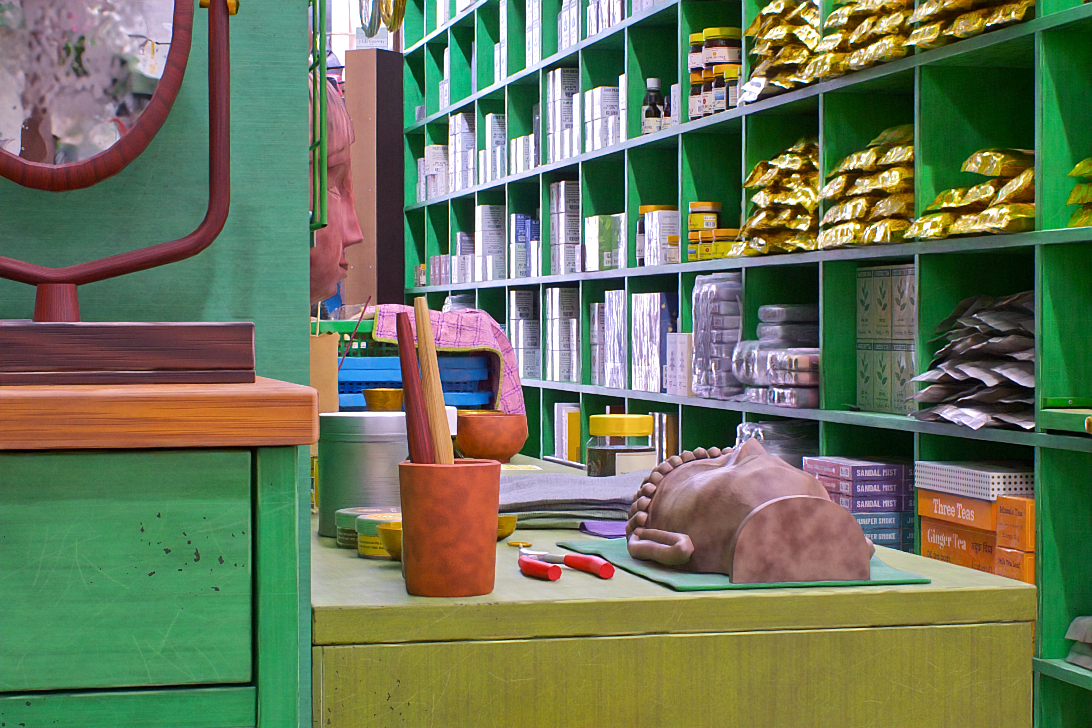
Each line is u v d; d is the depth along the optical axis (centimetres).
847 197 402.2
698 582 153.8
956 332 357.1
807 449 442.2
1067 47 325.2
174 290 140.8
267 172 142.0
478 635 146.6
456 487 148.3
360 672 144.9
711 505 160.0
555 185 621.2
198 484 98.9
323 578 160.1
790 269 456.9
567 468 280.6
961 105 369.3
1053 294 325.3
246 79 141.6
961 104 369.3
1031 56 356.0
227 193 131.4
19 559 97.2
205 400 97.5
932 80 368.1
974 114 369.8
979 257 370.4
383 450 189.2
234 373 104.4
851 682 152.3
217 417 97.6
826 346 411.9
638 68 541.3
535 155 638.6
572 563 164.8
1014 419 332.3
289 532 99.6
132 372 103.2
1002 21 334.4
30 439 95.9
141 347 103.3
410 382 149.9
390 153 847.5
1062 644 326.5
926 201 368.2
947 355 364.5
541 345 628.9
